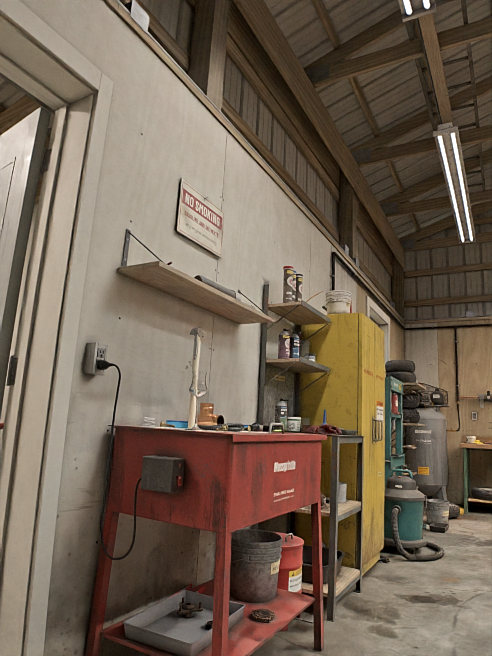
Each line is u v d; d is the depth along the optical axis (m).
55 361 1.408
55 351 1.410
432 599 2.438
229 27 2.811
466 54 4.023
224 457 1.338
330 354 2.951
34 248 1.572
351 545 2.646
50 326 1.441
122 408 1.651
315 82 3.609
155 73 1.908
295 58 3.303
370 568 2.981
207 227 2.178
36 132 1.641
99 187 1.605
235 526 1.333
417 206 5.627
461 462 5.850
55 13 1.456
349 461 2.753
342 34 3.575
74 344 1.457
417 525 3.377
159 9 2.257
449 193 4.542
